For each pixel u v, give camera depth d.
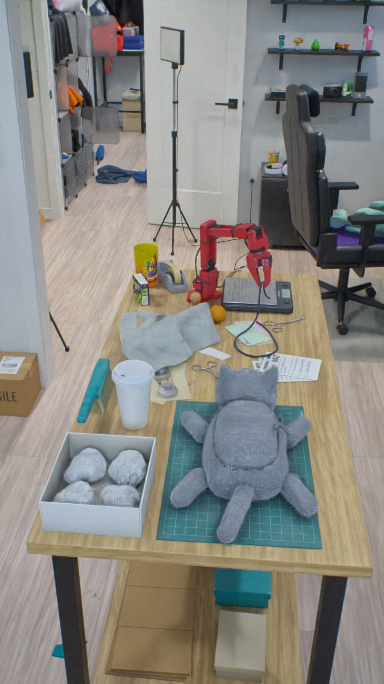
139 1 7.917
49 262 4.685
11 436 2.975
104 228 5.291
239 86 4.719
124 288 4.329
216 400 1.553
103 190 6.162
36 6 4.708
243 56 4.621
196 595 1.849
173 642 1.700
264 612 1.804
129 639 1.706
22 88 2.714
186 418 1.507
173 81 4.423
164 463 1.428
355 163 5.060
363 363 3.553
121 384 1.453
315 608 2.202
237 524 1.234
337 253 3.641
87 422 1.551
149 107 4.936
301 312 2.052
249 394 1.484
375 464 2.838
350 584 2.289
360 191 5.158
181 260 4.745
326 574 1.208
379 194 5.157
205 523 1.273
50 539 1.237
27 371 3.068
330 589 1.281
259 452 1.304
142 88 7.937
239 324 1.971
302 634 2.116
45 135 5.136
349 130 4.949
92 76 8.019
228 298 2.057
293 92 3.395
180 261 4.729
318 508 1.316
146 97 4.907
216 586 1.798
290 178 3.798
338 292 4.017
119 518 1.224
